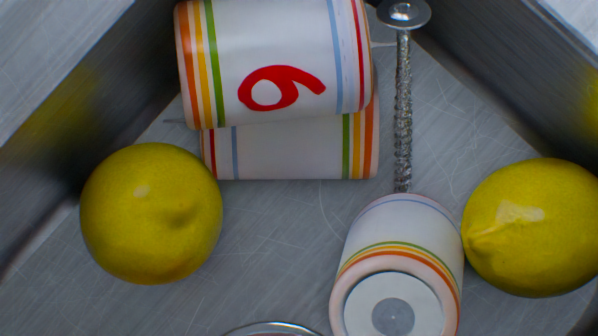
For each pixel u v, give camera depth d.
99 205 0.591
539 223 0.587
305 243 0.654
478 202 0.604
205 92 0.561
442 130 0.658
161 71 0.636
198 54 0.558
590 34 0.537
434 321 0.565
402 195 0.620
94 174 0.604
